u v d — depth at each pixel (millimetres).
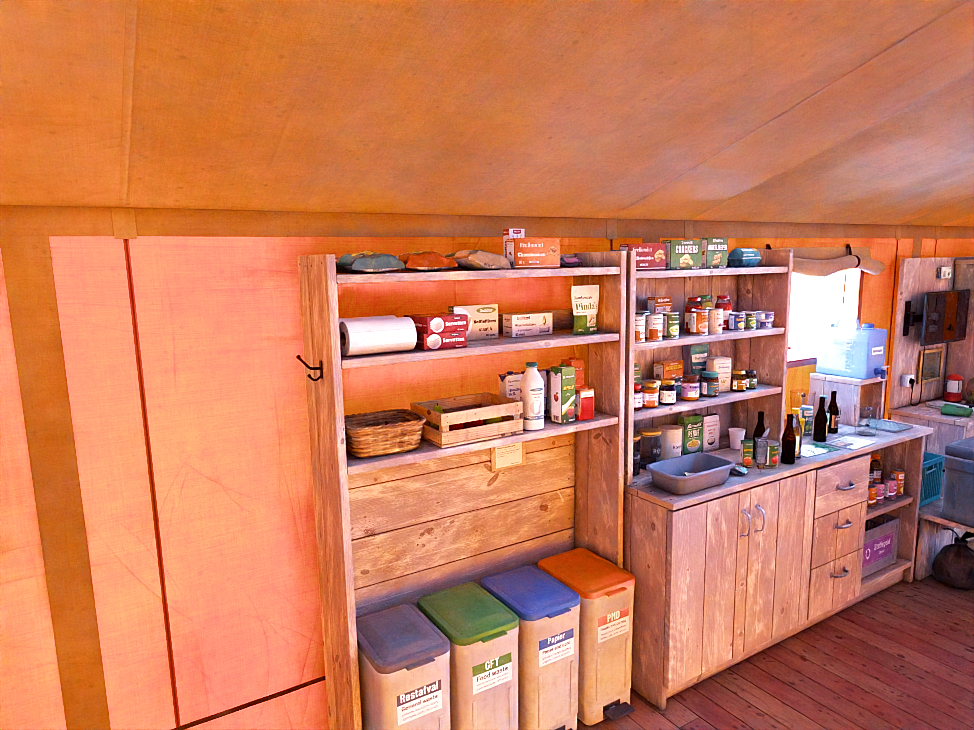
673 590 2599
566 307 2886
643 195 2739
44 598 1989
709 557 2691
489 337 2504
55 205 1876
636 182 2550
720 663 2822
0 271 1834
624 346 2630
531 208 2628
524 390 2464
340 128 1723
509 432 2417
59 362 1931
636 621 2779
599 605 2537
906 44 1896
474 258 2231
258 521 2303
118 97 1453
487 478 2705
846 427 3602
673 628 2629
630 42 1571
